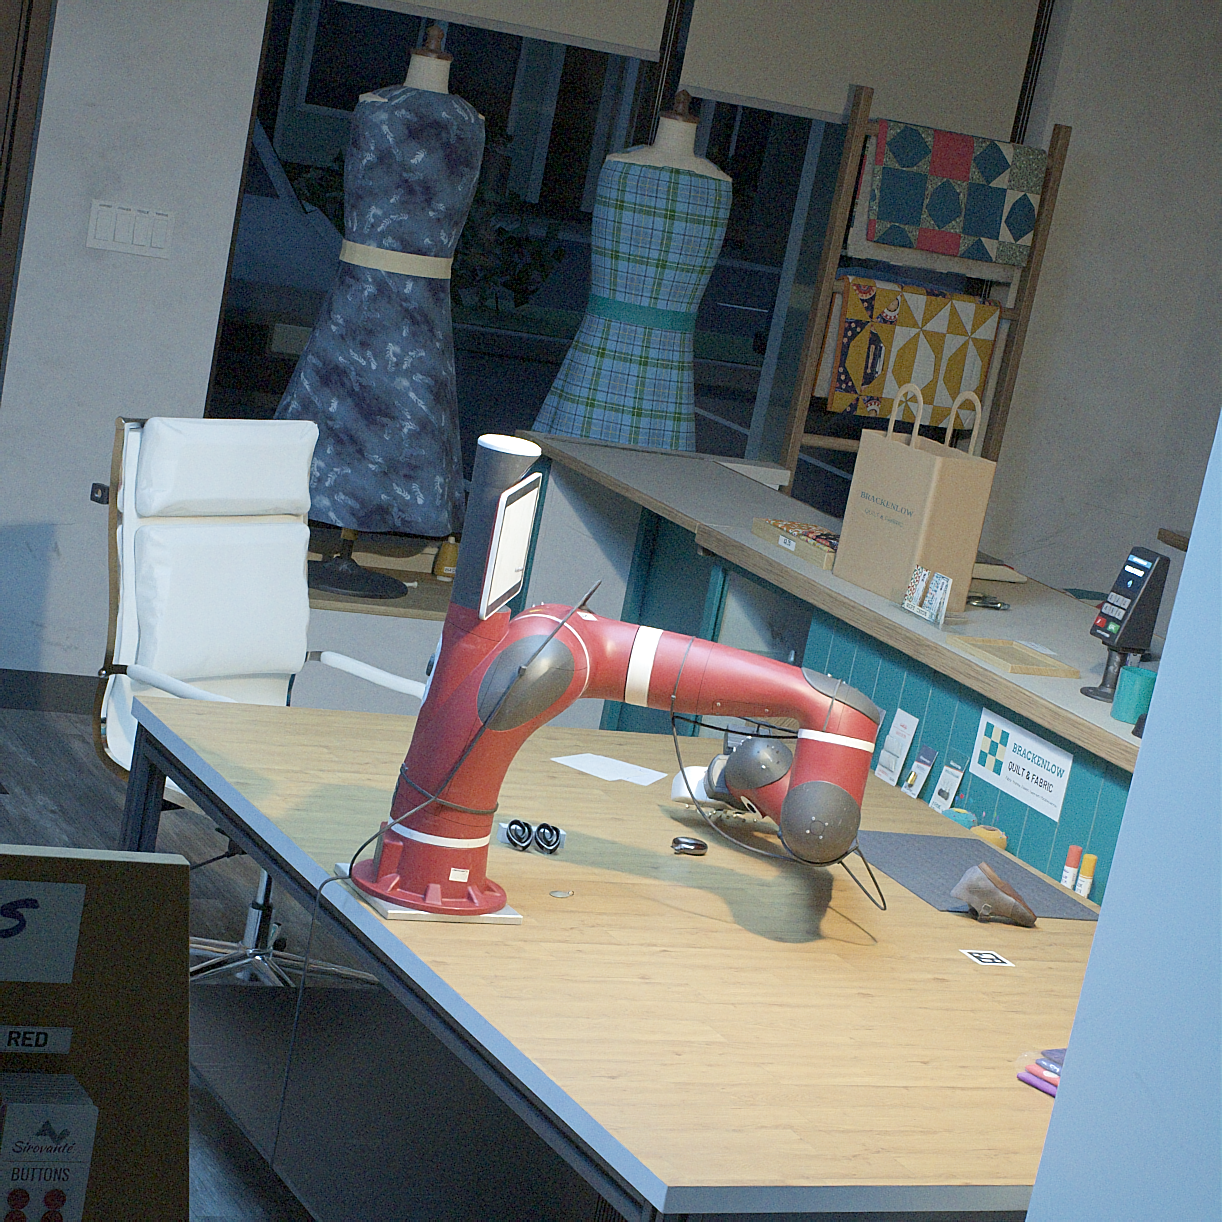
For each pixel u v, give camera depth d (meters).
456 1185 4.353
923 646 5.495
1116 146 8.197
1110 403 8.440
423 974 3.753
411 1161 4.410
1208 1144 2.952
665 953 3.985
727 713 4.070
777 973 3.993
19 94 7.042
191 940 5.535
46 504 7.308
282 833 4.198
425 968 3.749
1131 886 3.093
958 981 4.118
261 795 4.362
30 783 6.818
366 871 4.009
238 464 5.411
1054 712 5.106
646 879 4.318
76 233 7.138
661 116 7.409
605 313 7.458
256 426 5.450
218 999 4.934
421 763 3.919
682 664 4.043
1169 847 3.040
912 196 7.684
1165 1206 3.008
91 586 7.416
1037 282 7.923
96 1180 1.772
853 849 4.077
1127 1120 3.073
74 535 7.360
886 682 5.709
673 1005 3.776
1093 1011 3.139
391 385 7.149
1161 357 8.461
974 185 7.742
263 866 4.282
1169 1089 3.014
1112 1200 3.088
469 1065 3.644
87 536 7.374
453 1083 4.761
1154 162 8.260
